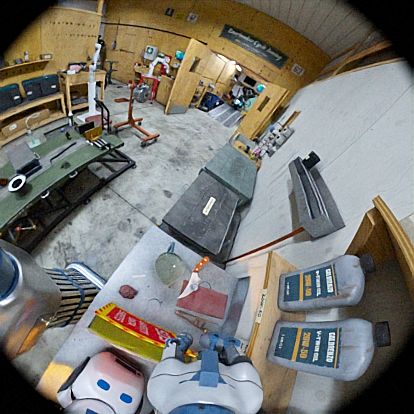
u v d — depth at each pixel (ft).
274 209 2.830
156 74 10.902
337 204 1.333
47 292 0.818
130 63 10.656
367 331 0.251
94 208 4.467
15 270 0.555
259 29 5.605
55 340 1.652
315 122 2.948
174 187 6.826
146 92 5.712
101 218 4.424
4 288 0.372
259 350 0.610
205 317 1.766
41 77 2.967
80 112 6.776
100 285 2.834
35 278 0.759
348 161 1.396
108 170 5.615
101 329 0.705
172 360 0.275
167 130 9.630
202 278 2.131
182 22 6.613
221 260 3.047
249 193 4.093
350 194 1.187
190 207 2.827
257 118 9.334
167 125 10.086
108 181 5.212
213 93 19.387
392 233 0.318
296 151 3.301
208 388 0.171
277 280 1.012
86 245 3.688
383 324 0.207
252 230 3.191
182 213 2.662
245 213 4.298
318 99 3.389
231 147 5.475
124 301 1.457
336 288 0.539
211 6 5.068
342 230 1.101
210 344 0.418
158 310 1.580
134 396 0.533
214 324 1.660
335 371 0.223
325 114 2.563
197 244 2.488
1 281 0.355
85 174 4.942
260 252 2.363
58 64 3.639
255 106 9.779
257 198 4.125
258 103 9.417
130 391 0.558
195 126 12.107
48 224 3.251
